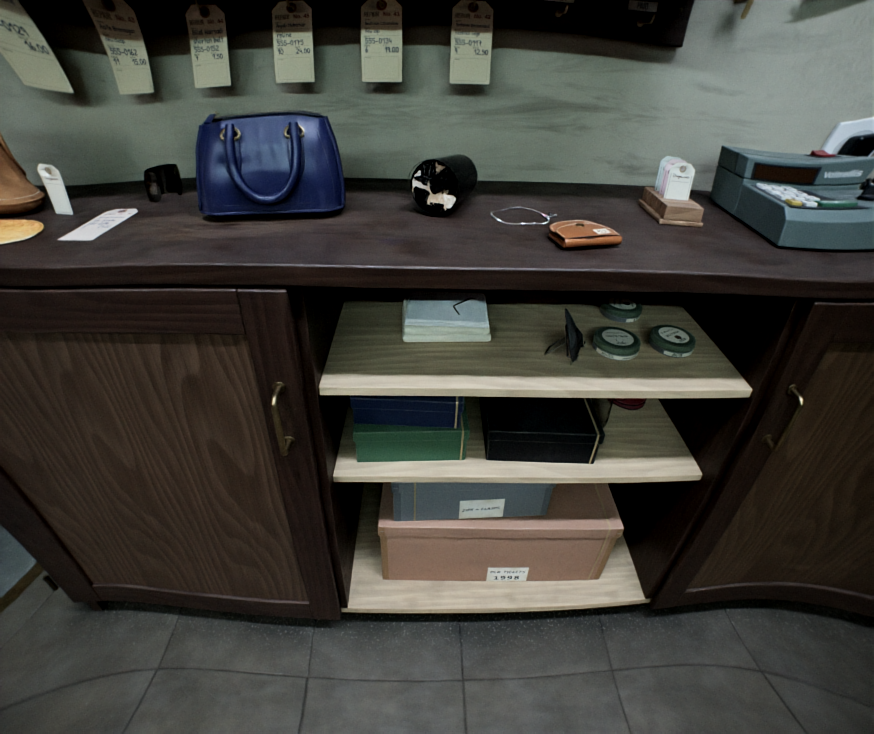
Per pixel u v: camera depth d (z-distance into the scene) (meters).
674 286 0.570
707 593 0.987
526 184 0.871
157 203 0.740
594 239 0.600
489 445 0.832
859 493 0.815
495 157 0.869
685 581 0.946
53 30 0.741
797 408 0.644
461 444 0.824
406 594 1.031
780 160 0.705
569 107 0.823
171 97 0.794
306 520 0.799
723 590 0.985
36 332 0.592
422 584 1.052
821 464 0.772
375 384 0.692
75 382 0.646
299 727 0.867
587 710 0.901
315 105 0.815
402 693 0.933
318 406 0.691
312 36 0.714
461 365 0.737
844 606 1.012
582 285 0.568
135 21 0.689
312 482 0.748
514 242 0.624
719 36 0.750
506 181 0.885
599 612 1.092
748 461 0.745
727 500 0.799
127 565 0.906
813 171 0.711
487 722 0.884
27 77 0.734
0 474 0.742
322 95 0.807
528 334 0.820
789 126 0.829
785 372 0.646
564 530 0.953
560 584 1.056
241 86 0.792
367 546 1.129
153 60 0.758
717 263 0.587
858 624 1.086
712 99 0.806
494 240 0.629
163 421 0.686
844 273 0.586
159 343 0.612
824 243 0.643
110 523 0.828
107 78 0.770
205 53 0.718
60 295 0.562
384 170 0.878
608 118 0.832
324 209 0.671
